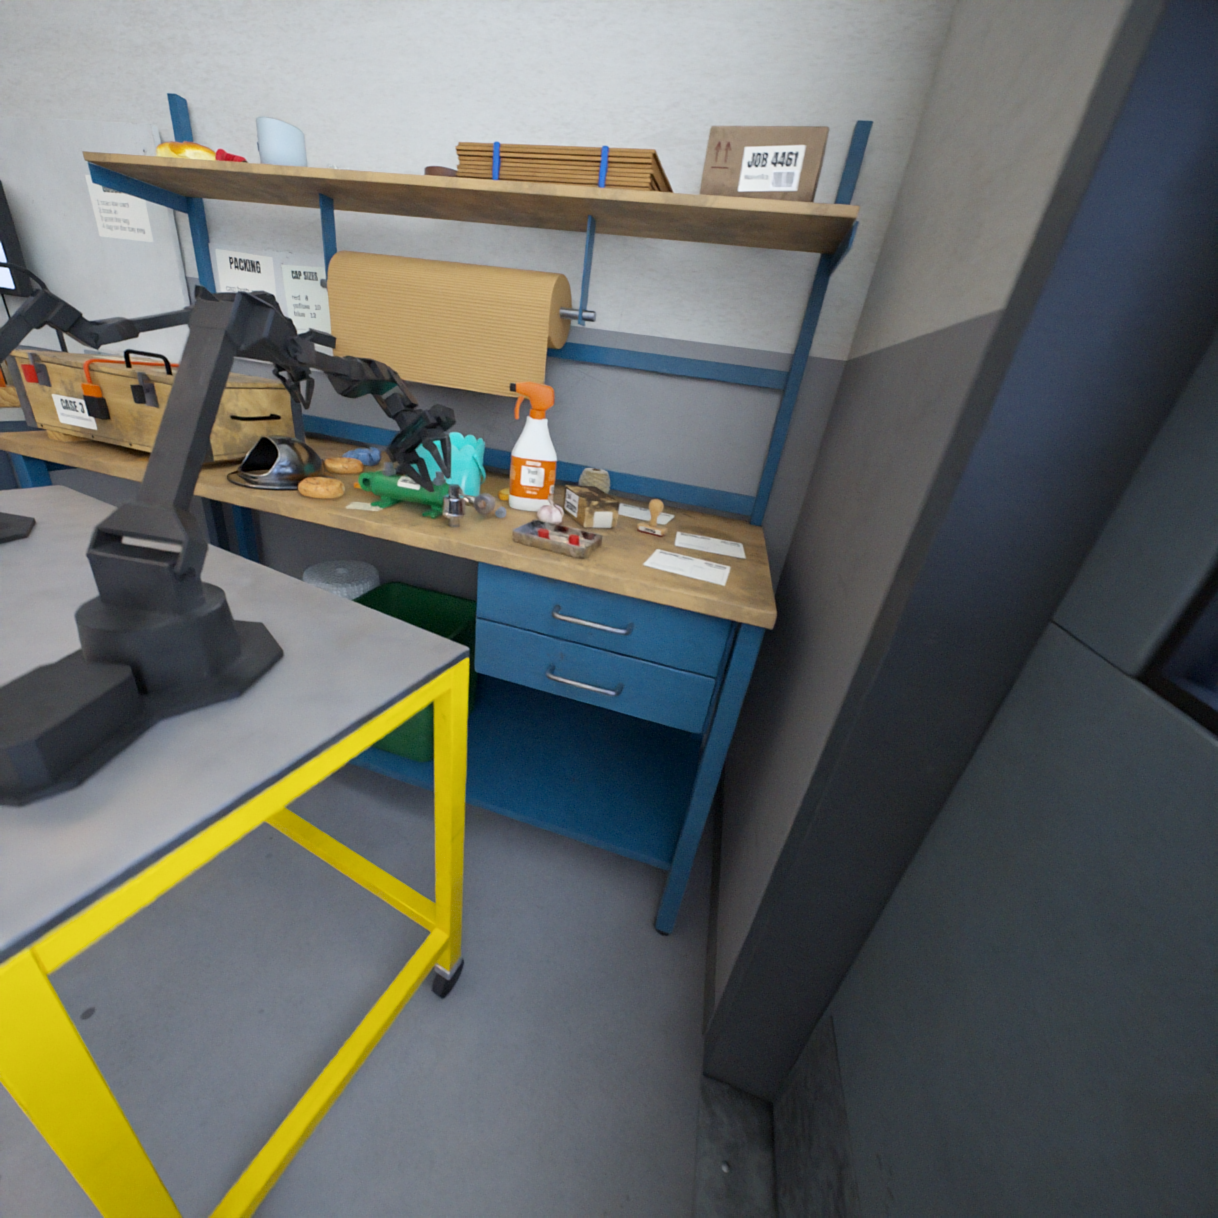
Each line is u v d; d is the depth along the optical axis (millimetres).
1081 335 407
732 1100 896
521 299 1046
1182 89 346
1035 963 411
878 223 1028
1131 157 364
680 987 1057
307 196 1172
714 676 867
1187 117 350
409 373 1170
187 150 1107
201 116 1309
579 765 1368
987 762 529
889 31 924
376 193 1069
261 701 530
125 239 1466
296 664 596
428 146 1195
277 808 464
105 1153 404
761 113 1013
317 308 1395
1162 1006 311
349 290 1135
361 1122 811
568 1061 918
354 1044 743
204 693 516
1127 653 393
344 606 741
